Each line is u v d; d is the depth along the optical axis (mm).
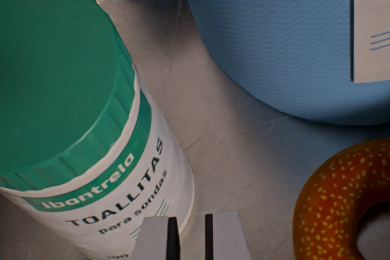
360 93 416
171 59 495
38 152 303
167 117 481
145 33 504
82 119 305
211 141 471
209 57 491
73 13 322
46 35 321
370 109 434
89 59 313
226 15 392
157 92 488
